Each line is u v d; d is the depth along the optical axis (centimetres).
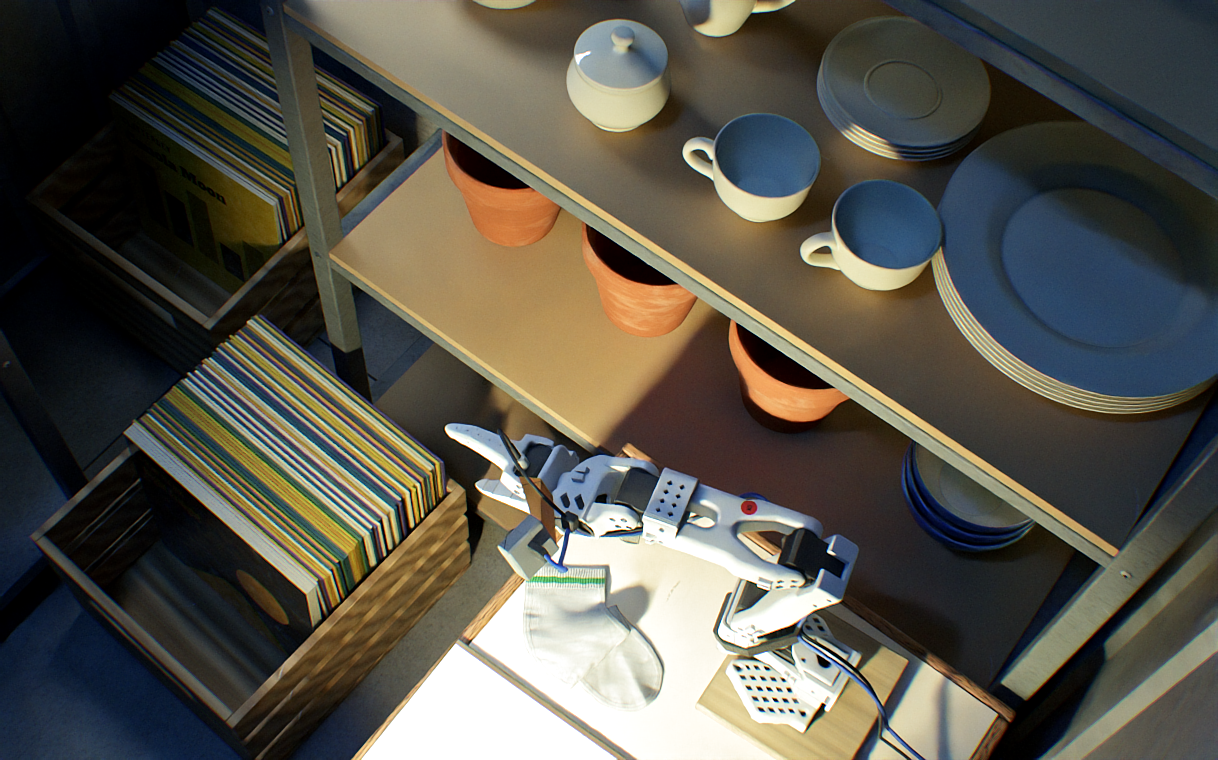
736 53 130.3
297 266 201.4
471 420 200.1
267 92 201.1
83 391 212.3
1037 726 157.8
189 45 204.8
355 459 173.4
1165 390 109.1
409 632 196.7
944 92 126.0
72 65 203.1
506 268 165.1
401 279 163.6
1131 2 81.0
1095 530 108.3
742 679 128.6
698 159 120.1
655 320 156.5
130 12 207.0
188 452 172.8
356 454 173.8
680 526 111.7
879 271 112.1
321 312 215.6
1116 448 112.0
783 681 129.7
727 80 128.6
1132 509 109.3
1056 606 149.2
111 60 209.5
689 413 157.0
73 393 212.1
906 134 122.4
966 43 81.9
